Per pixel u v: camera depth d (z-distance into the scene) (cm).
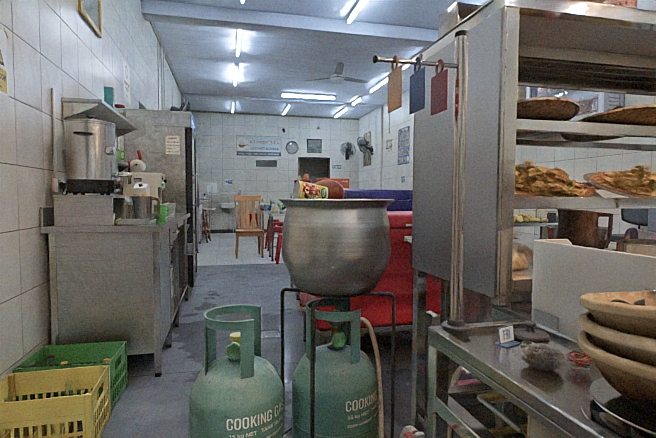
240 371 136.1
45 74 232.8
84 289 231.8
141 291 238.6
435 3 512.8
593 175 155.9
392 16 550.3
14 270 197.0
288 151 1224.6
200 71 795.8
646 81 178.8
